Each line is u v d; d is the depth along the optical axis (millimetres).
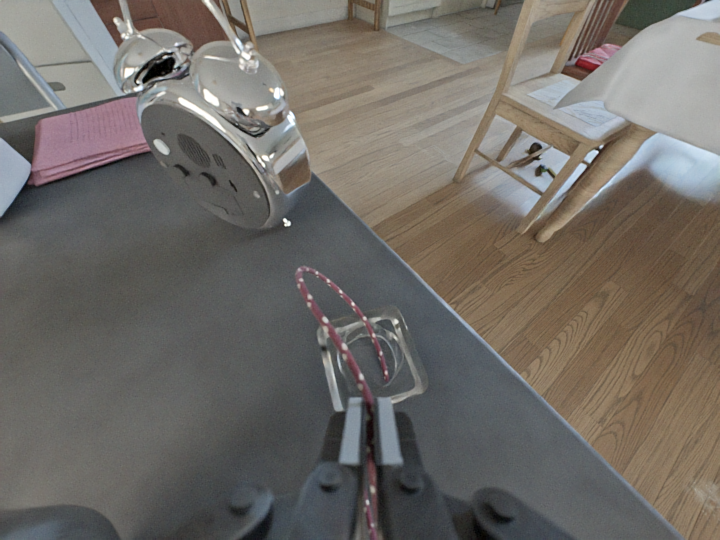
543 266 1119
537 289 1054
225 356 187
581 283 1074
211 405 170
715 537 658
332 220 264
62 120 336
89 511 100
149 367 182
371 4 2725
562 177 971
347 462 68
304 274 227
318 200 280
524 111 979
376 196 1349
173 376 179
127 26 149
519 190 1395
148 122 167
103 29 1296
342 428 89
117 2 1771
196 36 2116
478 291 1044
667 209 1332
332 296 216
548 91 1040
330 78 2143
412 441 82
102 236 247
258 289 218
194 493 145
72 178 293
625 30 3013
